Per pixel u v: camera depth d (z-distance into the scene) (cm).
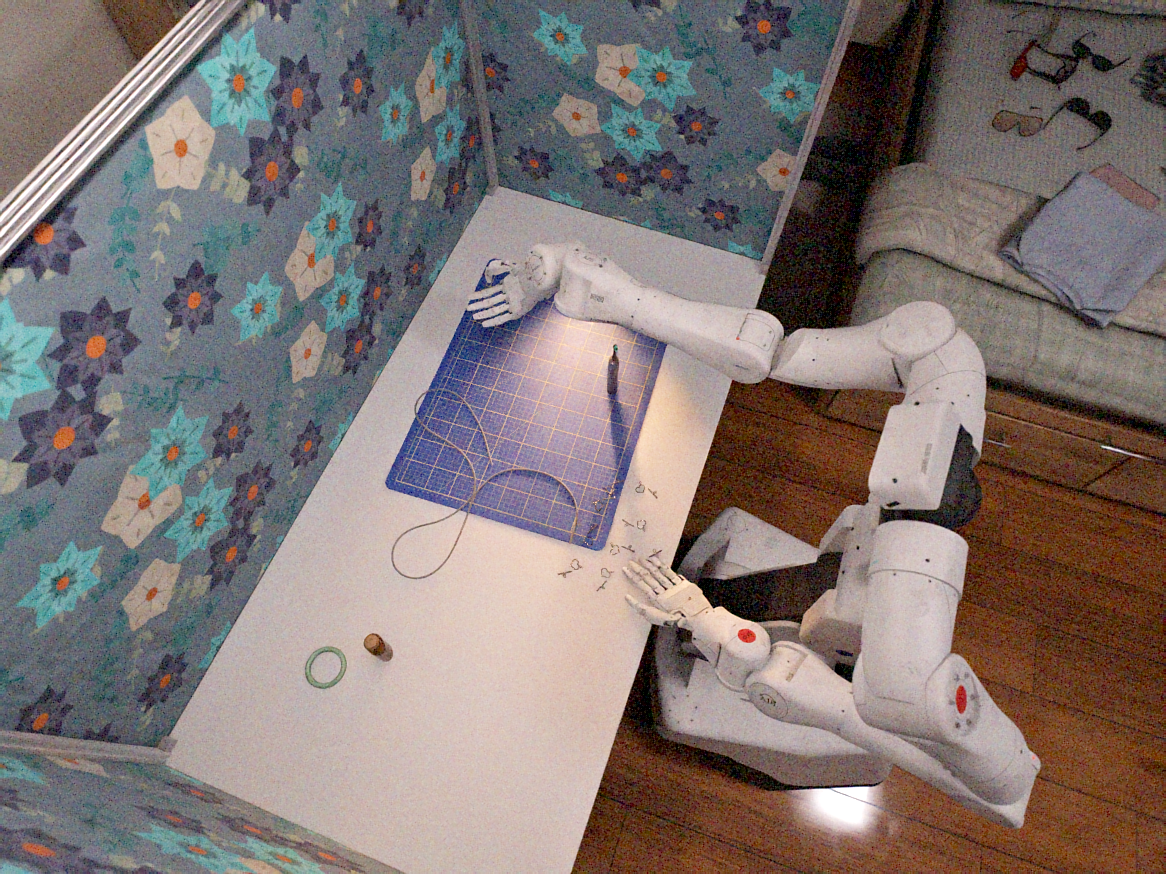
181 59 79.8
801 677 108.9
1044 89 226.9
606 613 132.1
